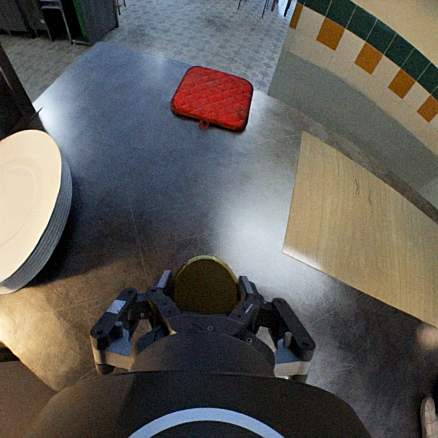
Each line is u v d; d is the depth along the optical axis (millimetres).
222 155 427
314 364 305
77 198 346
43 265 271
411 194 505
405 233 440
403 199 485
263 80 2046
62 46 1929
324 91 1362
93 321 280
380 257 399
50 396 828
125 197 362
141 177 381
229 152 432
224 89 492
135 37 2095
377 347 327
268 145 458
